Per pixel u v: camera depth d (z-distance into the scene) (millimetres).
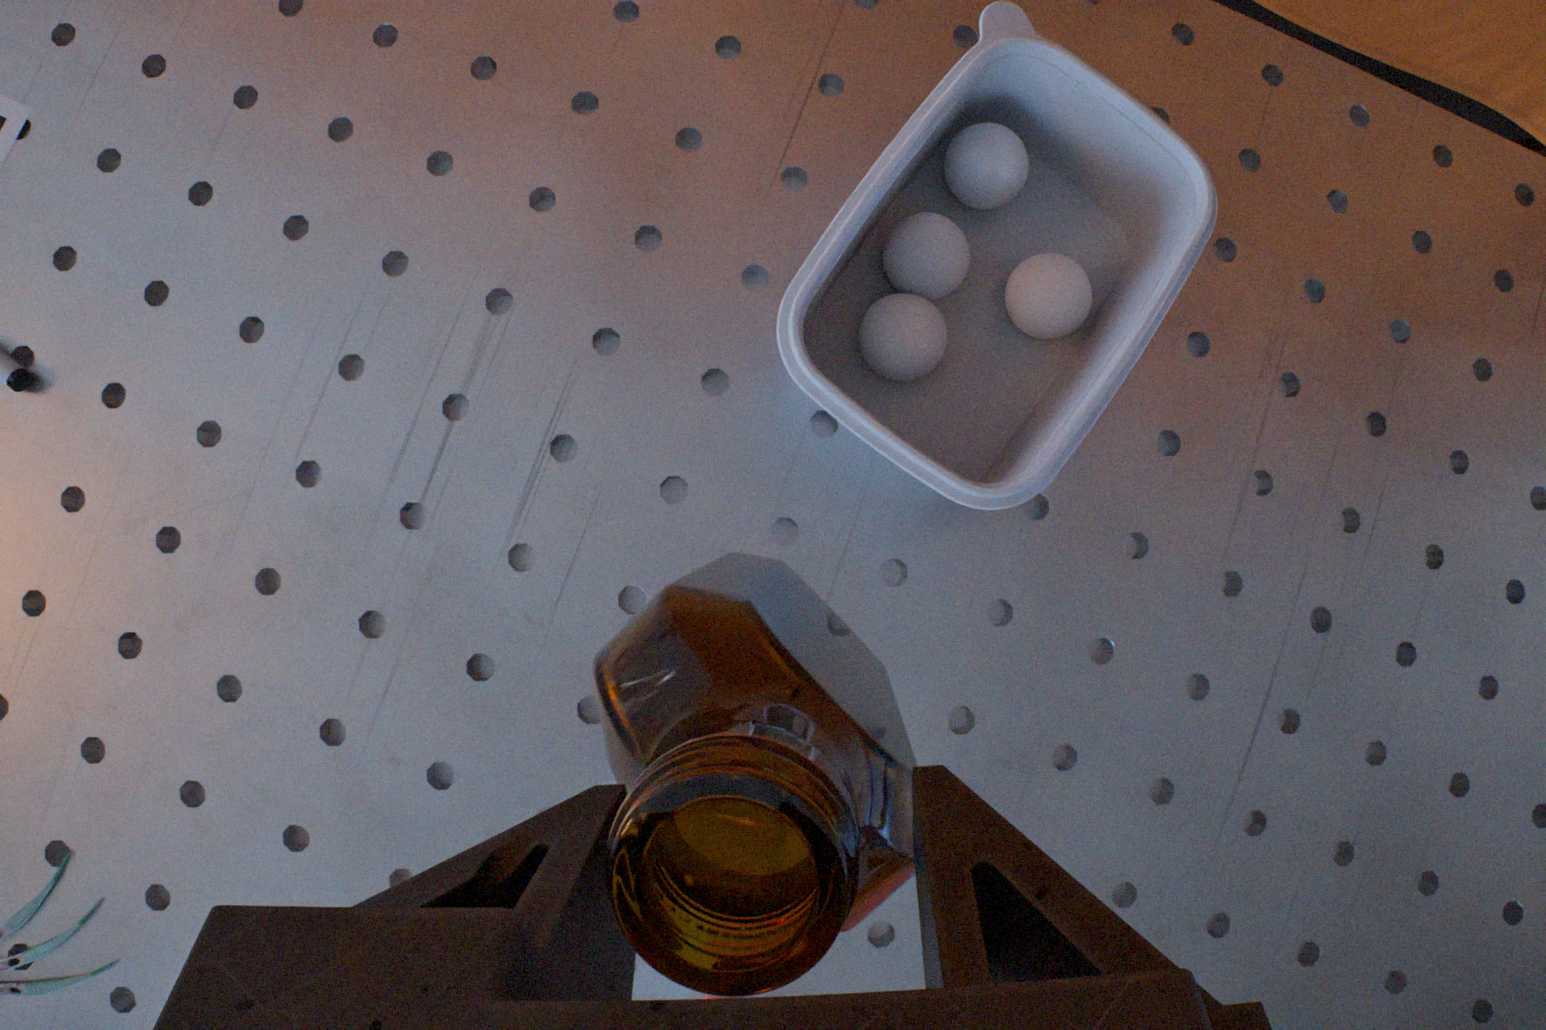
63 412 413
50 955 396
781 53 444
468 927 82
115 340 417
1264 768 435
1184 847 430
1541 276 461
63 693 405
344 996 77
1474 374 467
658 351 431
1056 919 103
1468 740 442
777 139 441
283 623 413
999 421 437
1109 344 390
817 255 373
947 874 110
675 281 434
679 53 441
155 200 422
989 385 438
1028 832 426
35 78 423
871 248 439
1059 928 102
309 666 413
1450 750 441
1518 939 436
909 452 365
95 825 402
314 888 406
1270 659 438
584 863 105
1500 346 457
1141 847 429
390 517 419
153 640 409
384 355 424
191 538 413
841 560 430
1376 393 451
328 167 428
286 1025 75
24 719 403
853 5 448
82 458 412
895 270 413
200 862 404
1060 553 436
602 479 426
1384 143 461
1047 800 428
